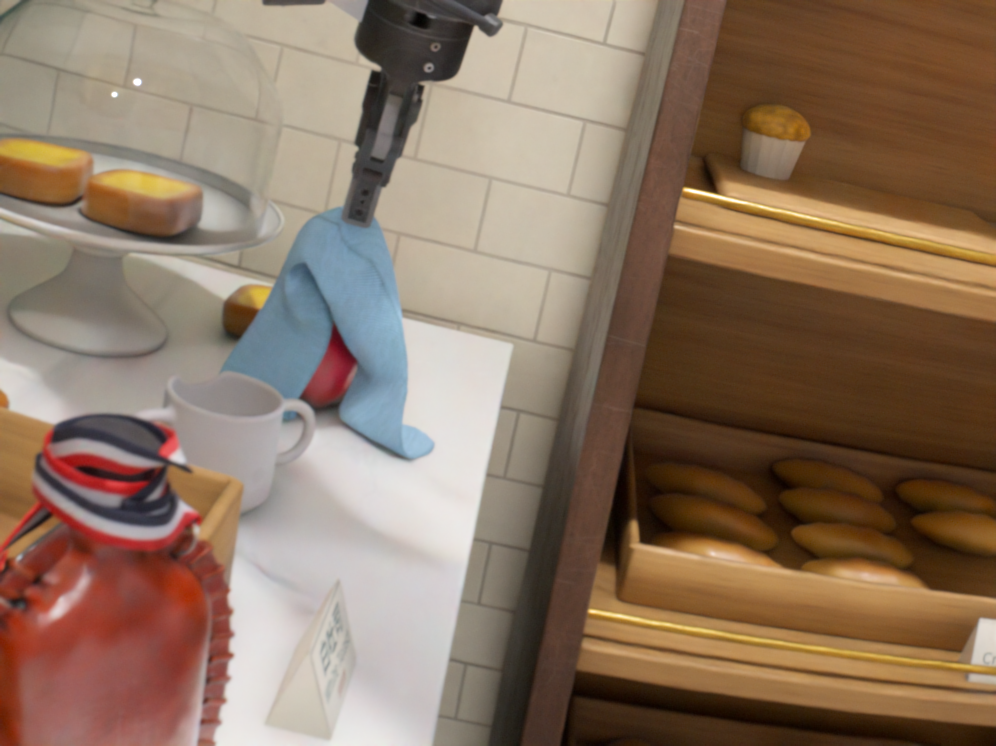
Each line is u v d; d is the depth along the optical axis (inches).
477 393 40.35
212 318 39.62
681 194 34.75
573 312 48.73
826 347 49.39
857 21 48.81
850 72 48.89
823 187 44.47
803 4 48.47
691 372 48.67
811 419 49.48
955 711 34.41
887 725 50.85
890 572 38.66
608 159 48.60
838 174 49.05
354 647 23.16
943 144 49.59
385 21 31.81
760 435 48.31
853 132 49.04
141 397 31.95
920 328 49.91
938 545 45.21
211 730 16.75
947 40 49.37
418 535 29.47
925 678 35.33
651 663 32.99
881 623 37.00
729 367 48.88
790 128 43.36
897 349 49.82
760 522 41.12
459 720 48.97
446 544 29.44
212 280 43.27
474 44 47.61
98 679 13.81
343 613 22.82
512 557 48.92
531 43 47.92
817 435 49.56
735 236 34.96
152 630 14.55
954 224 43.30
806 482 46.71
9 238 40.27
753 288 48.83
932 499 47.47
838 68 48.81
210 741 16.76
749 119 43.62
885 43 49.02
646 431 47.63
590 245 48.68
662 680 33.06
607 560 38.35
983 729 51.54
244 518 27.47
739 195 38.70
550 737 31.63
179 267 43.47
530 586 42.18
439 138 47.61
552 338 48.67
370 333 33.75
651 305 33.46
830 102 48.84
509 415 48.59
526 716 31.61
